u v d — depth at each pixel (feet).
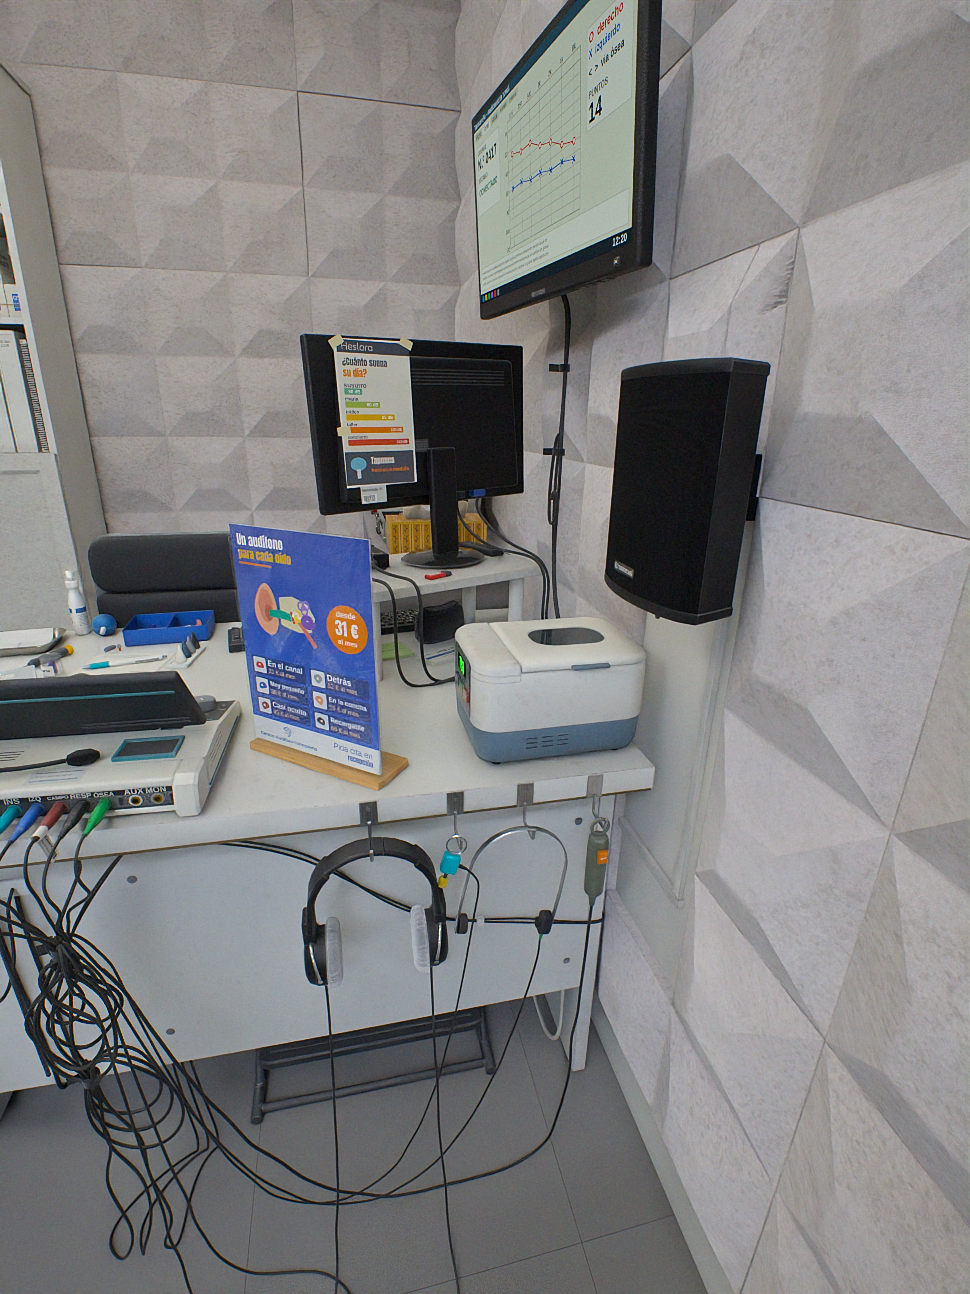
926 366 1.401
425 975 3.232
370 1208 3.130
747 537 2.303
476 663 2.553
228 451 6.765
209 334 6.318
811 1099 2.024
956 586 1.440
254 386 6.600
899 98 1.408
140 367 6.307
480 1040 3.974
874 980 1.684
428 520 4.814
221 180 5.960
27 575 5.858
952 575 1.443
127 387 6.285
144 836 2.290
